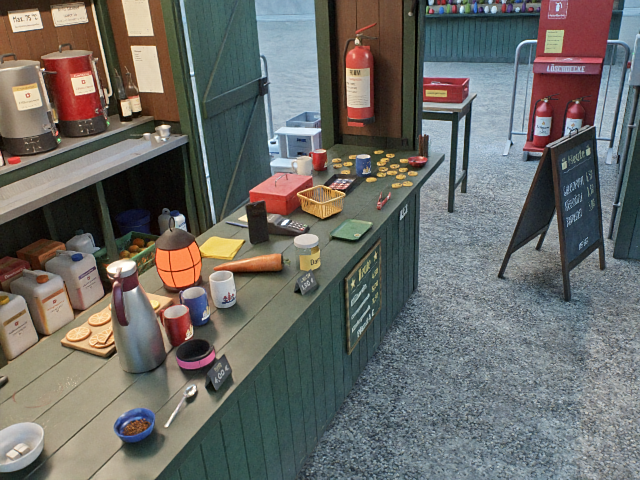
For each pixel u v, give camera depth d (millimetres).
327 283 1816
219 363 1403
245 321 1644
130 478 1147
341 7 2949
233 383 1397
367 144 3229
